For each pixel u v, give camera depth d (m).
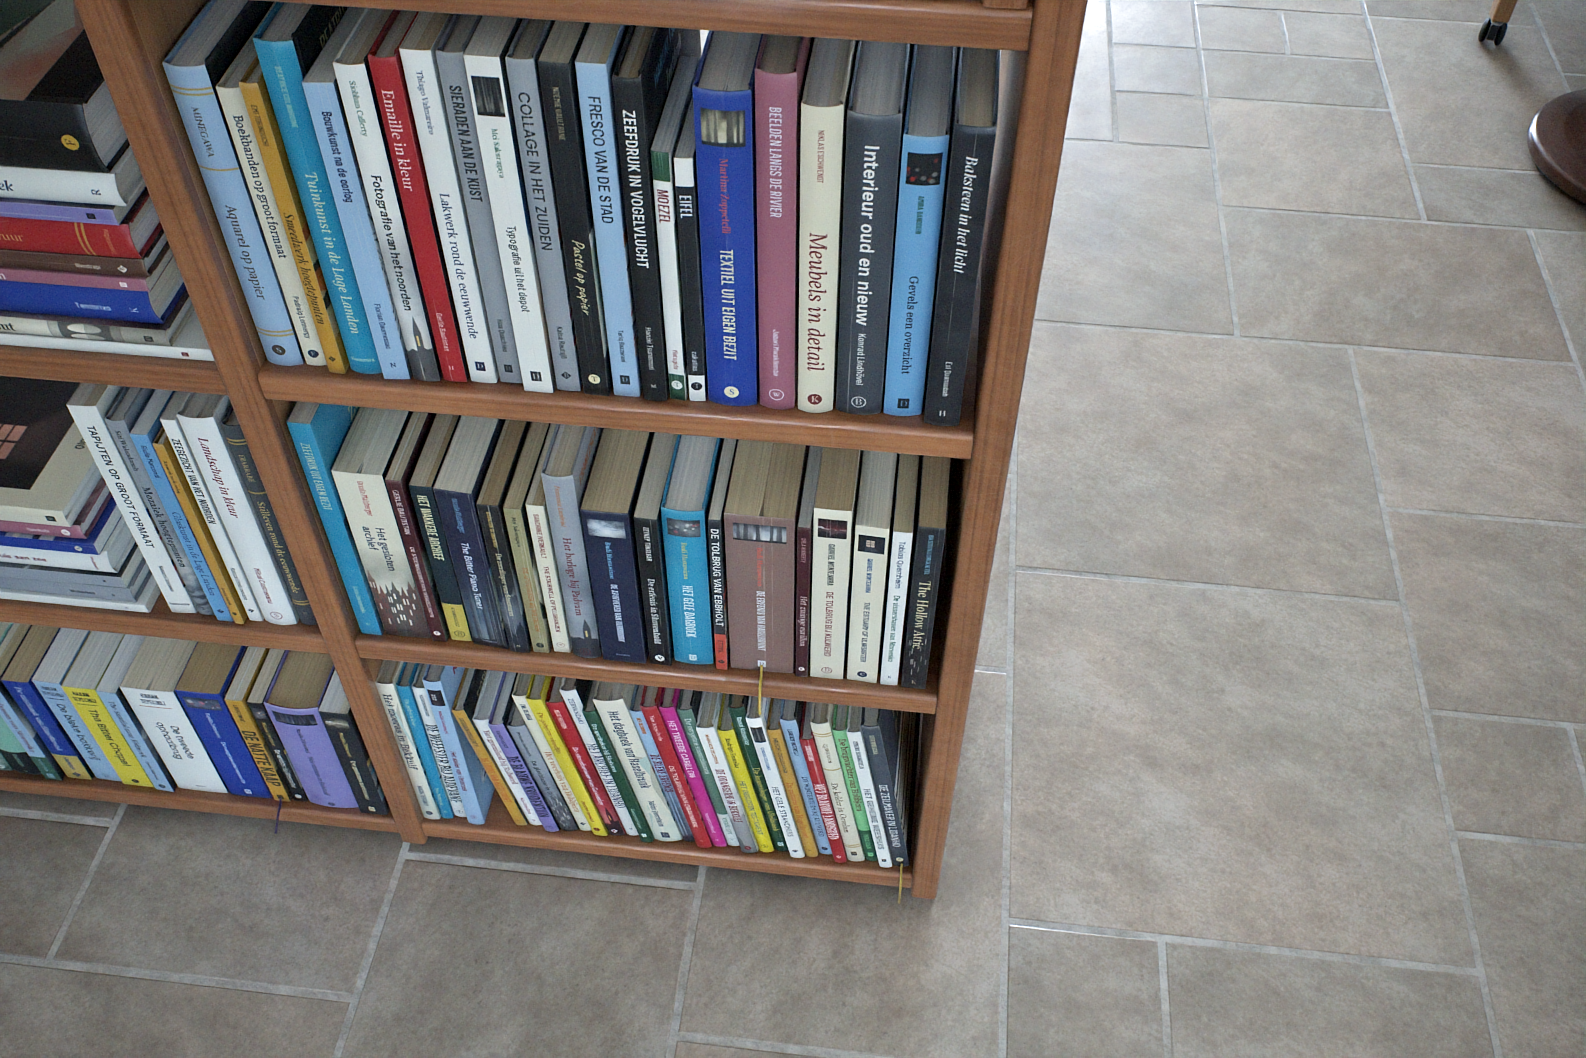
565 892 1.561
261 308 1.031
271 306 1.029
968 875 1.577
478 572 1.225
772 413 1.042
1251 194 2.412
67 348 1.079
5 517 1.246
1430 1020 1.472
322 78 0.885
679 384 1.038
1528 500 1.953
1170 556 1.883
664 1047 1.449
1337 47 2.724
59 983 1.489
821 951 1.518
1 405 1.317
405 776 1.485
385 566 1.239
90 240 0.999
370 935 1.526
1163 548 1.892
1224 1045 1.454
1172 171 2.454
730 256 0.945
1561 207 2.394
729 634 1.256
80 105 0.922
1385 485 1.970
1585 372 2.124
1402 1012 1.478
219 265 0.994
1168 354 2.145
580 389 1.054
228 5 0.944
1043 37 0.791
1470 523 1.925
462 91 0.878
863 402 1.031
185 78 0.893
